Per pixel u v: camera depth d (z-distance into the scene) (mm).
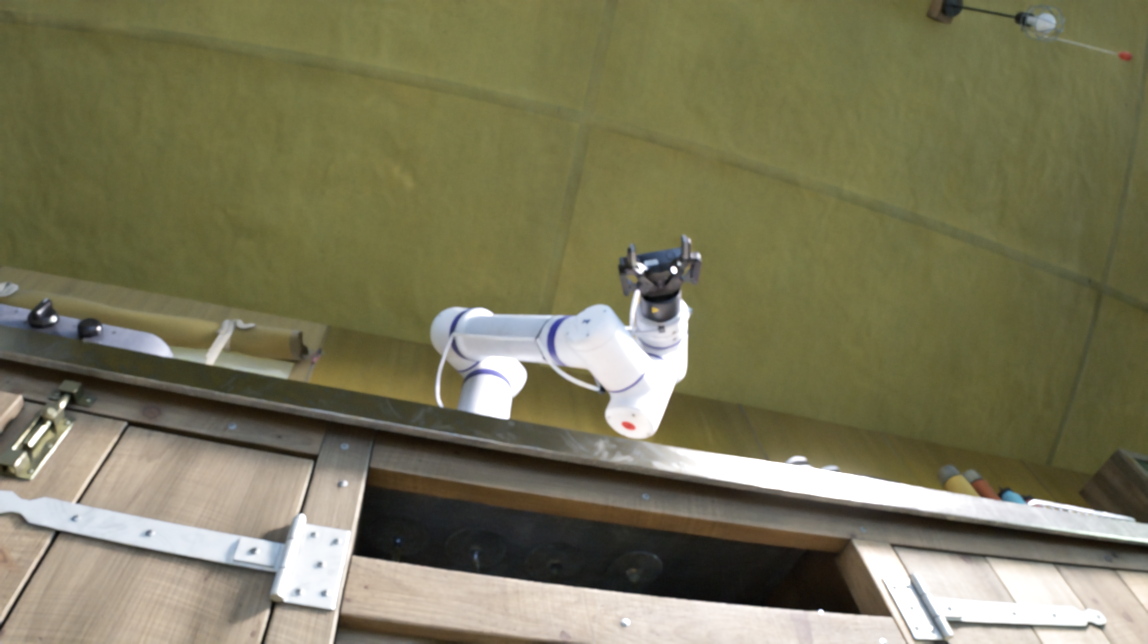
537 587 602
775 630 617
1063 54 2065
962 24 1998
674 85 2001
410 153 1982
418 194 2015
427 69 1922
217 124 1892
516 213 2055
